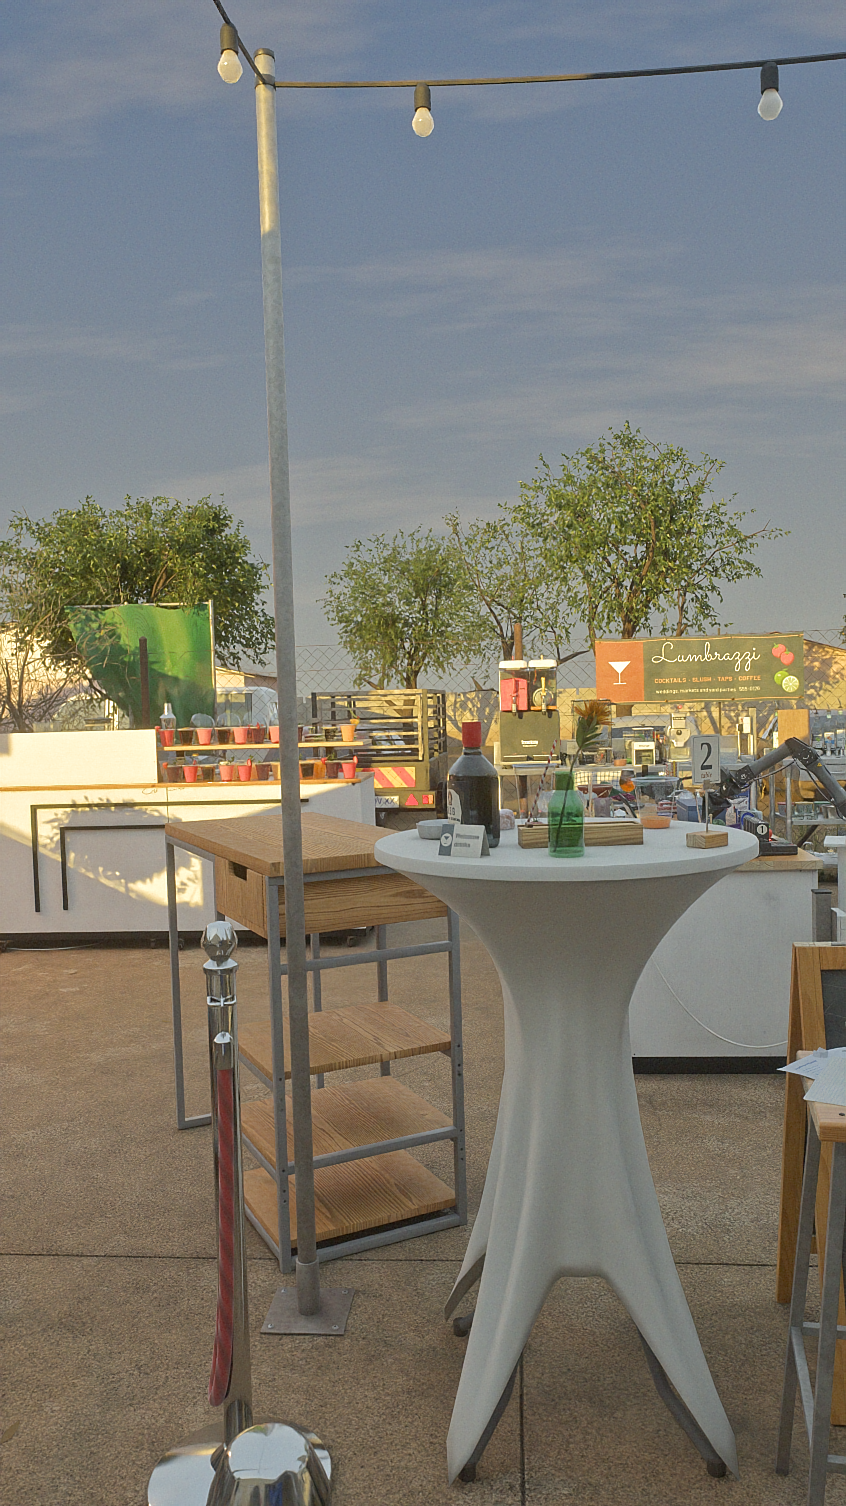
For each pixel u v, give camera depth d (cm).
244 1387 186.4
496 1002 485.8
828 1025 212.3
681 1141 329.0
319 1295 242.0
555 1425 202.3
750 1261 258.5
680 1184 300.2
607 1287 249.0
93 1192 306.2
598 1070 196.7
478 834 183.5
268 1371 221.4
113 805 607.8
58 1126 355.7
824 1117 152.3
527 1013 197.1
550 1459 193.4
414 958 573.7
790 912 379.0
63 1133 349.7
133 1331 237.1
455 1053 277.8
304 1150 238.9
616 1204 194.6
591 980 193.9
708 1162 313.7
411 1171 298.5
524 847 192.1
